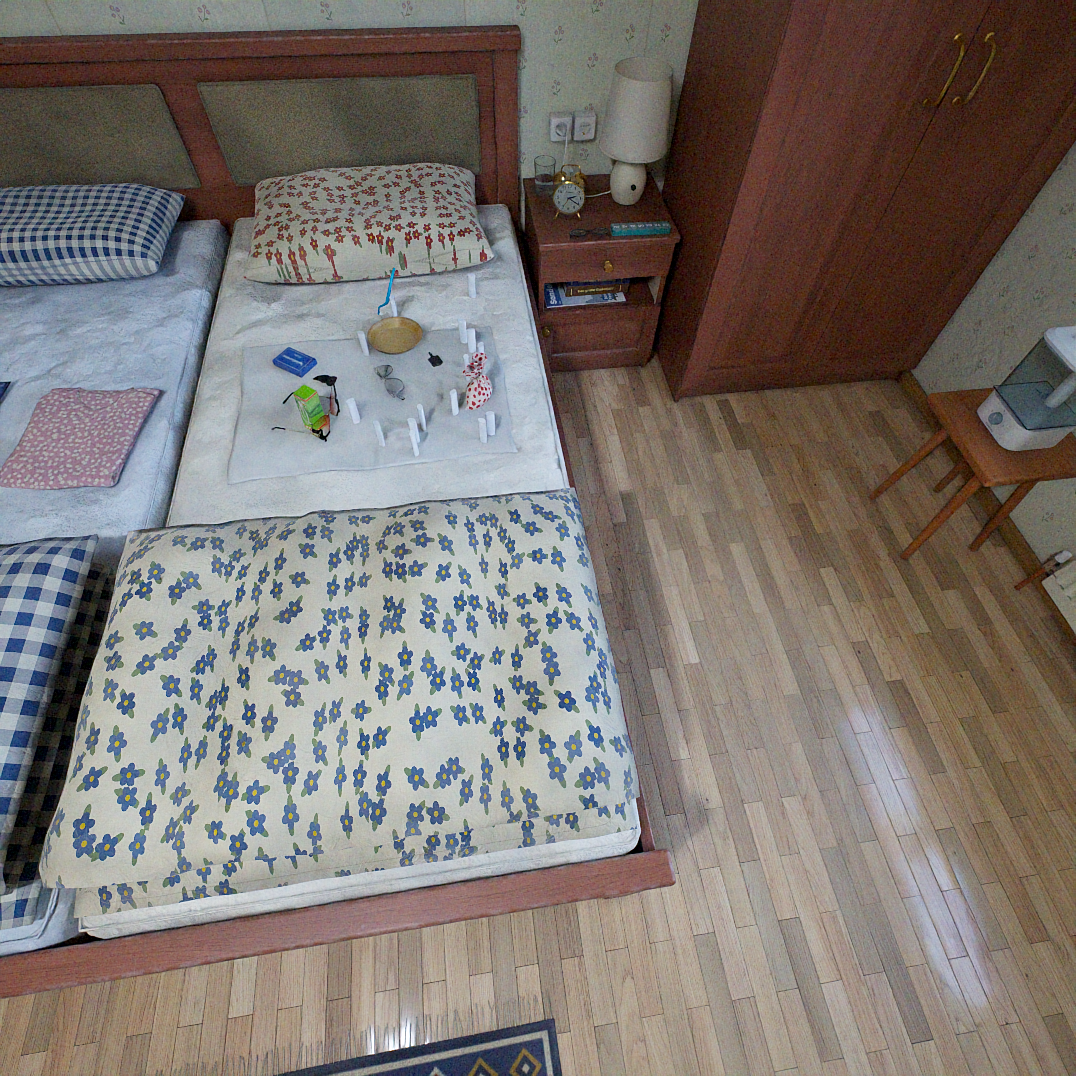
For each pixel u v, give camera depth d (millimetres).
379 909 959
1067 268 1696
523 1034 1268
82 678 1095
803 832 1496
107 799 855
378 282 1790
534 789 870
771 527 1988
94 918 933
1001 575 1911
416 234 1675
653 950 1357
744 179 1589
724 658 1737
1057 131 1603
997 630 1808
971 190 1711
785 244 1770
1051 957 1369
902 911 1410
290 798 861
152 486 1382
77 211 1693
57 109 1680
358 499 1364
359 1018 1280
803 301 1955
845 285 1924
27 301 1700
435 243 1688
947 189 1698
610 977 1329
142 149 1789
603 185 2053
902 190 1679
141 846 838
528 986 1316
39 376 1548
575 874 992
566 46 1779
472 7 1673
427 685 943
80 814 839
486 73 1774
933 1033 1290
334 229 1647
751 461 2139
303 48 1649
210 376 1563
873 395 2335
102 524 1310
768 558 1923
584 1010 1296
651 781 1551
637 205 1991
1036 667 1747
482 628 1025
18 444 1384
